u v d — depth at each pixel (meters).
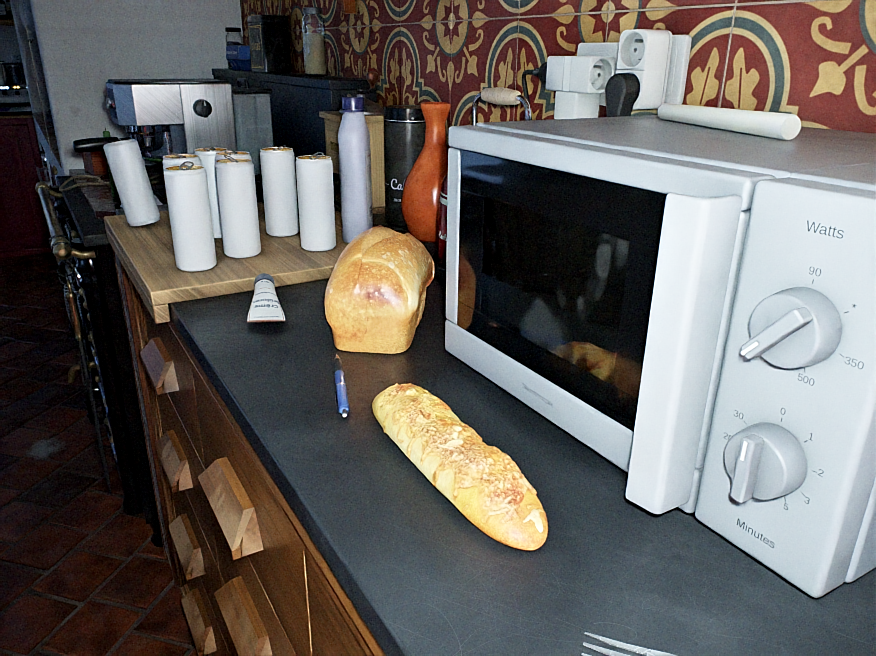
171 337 1.101
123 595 1.662
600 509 0.524
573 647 0.401
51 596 1.664
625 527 0.504
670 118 0.724
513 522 0.475
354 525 0.502
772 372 0.414
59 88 2.087
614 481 0.558
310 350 0.795
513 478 0.501
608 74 0.920
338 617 0.563
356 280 0.763
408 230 1.269
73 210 1.701
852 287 0.363
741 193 0.410
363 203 1.136
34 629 1.563
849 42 0.668
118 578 1.716
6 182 4.194
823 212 0.369
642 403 0.463
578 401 0.579
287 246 1.142
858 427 0.375
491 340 0.679
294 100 1.684
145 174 1.234
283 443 0.606
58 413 2.488
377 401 0.629
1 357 2.941
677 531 0.501
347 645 0.555
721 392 0.449
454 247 0.705
